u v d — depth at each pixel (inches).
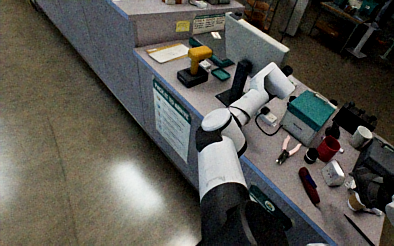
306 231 31.38
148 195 55.13
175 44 51.24
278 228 12.74
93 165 56.65
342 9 178.01
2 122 58.02
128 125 68.86
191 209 55.65
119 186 54.70
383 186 20.58
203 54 39.28
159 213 52.81
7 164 51.11
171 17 48.19
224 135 19.16
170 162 63.64
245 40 34.03
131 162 60.21
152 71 43.12
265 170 32.14
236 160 16.86
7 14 92.29
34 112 62.81
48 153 55.60
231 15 33.48
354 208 30.78
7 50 77.33
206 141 17.70
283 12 227.67
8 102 62.76
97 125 65.64
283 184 31.24
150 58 44.47
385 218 71.20
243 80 36.98
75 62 82.85
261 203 36.49
